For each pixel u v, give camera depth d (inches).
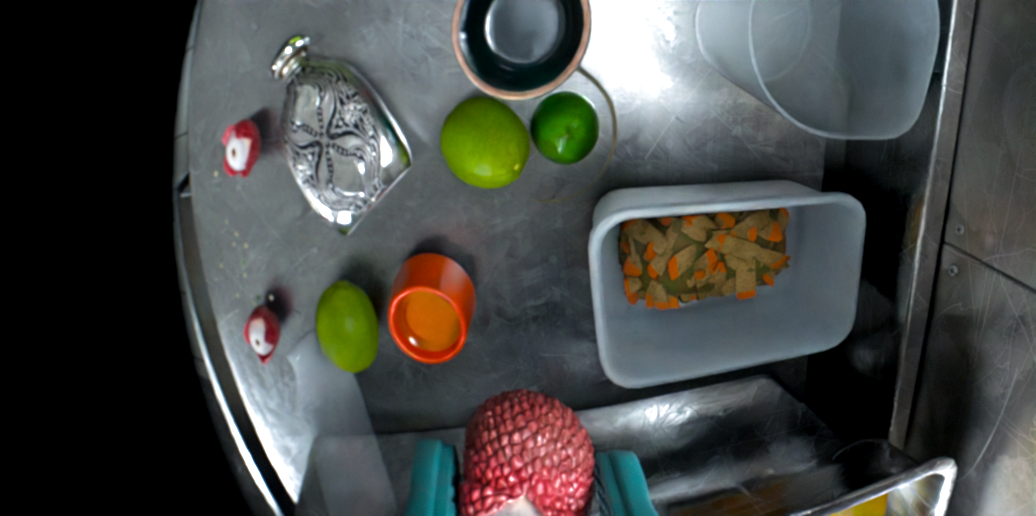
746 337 16.06
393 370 11.42
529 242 13.62
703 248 15.80
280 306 8.43
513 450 3.69
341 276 9.97
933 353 16.83
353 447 9.87
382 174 9.39
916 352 17.03
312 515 6.27
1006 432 14.32
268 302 8.07
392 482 9.52
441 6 10.42
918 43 15.19
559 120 12.47
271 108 7.51
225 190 6.44
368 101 8.95
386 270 10.95
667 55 14.67
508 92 10.05
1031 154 13.29
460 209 12.13
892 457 14.21
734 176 17.03
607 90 13.93
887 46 16.39
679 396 17.46
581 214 14.40
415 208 11.26
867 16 17.16
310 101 7.59
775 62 16.73
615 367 12.79
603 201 13.83
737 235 16.25
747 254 16.63
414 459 3.27
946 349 16.31
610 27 13.46
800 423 16.93
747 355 15.22
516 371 14.11
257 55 6.72
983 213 14.75
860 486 12.87
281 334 8.46
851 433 19.59
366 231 10.37
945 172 15.48
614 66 13.85
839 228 16.77
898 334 16.75
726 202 13.38
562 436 4.13
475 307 12.93
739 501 11.81
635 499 4.15
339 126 8.29
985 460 15.02
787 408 17.67
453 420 12.94
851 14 17.46
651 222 14.89
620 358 13.51
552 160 12.99
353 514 7.53
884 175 16.89
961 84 14.89
